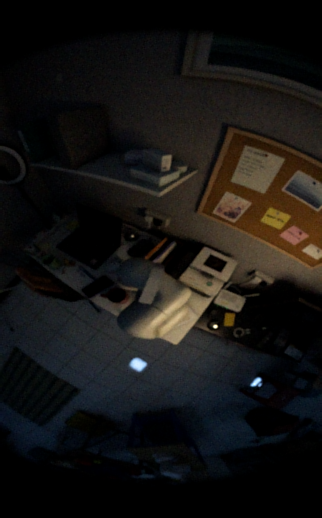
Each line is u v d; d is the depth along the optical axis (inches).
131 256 34.22
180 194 23.60
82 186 34.67
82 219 34.44
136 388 39.19
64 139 12.00
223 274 27.33
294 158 9.79
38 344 44.43
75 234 36.16
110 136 17.29
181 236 34.66
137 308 11.58
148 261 13.26
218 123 10.42
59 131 10.62
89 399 33.86
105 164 17.63
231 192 18.21
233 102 7.17
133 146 18.02
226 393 37.80
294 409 25.49
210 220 25.70
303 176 10.87
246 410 31.00
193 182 20.18
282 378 39.30
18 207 40.02
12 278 53.67
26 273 30.37
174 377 42.57
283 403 21.42
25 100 9.28
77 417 25.05
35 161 18.92
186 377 42.62
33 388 31.69
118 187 29.04
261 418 21.60
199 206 23.23
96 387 37.80
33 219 48.79
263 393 35.88
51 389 33.55
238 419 27.91
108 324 52.27
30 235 51.93
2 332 43.76
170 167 15.14
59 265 31.66
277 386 28.50
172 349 48.73
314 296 26.56
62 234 36.67
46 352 43.19
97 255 33.63
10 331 44.91
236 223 22.69
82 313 53.50
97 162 18.03
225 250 31.02
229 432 22.45
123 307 28.96
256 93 5.05
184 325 27.75
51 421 20.95
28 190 39.04
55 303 54.33
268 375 41.14
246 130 9.88
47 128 14.77
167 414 29.61
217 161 14.80
